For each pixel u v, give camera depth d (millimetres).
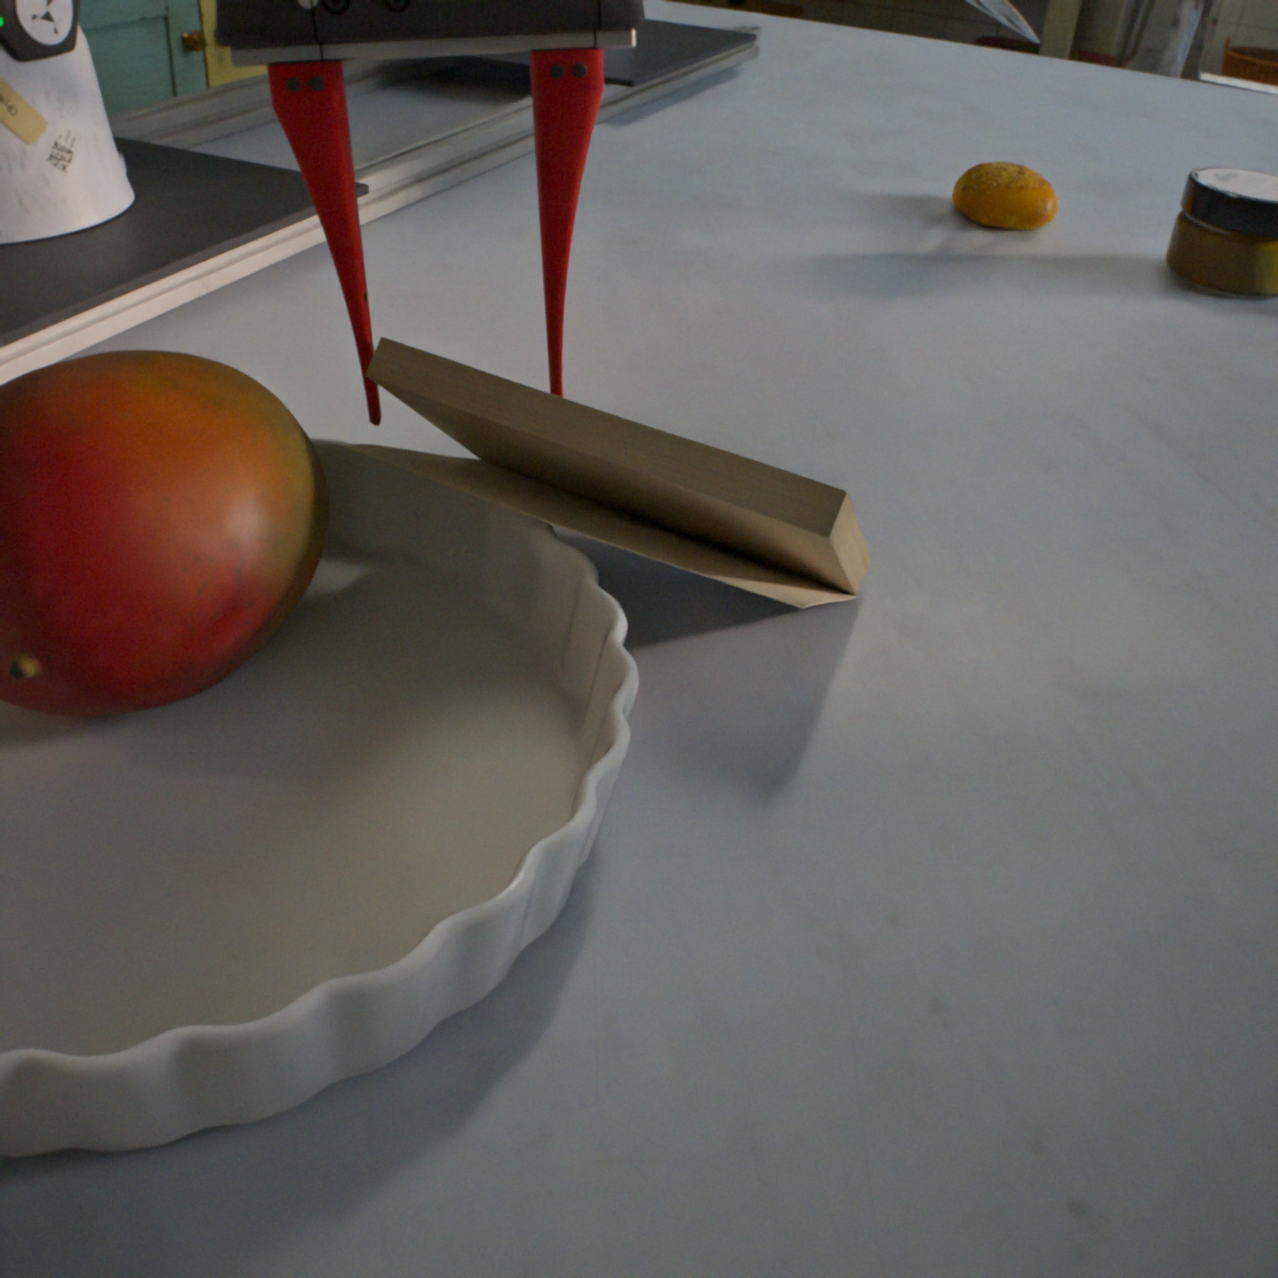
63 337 606
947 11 3384
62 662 332
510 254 770
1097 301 766
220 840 343
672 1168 279
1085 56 2987
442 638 426
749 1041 309
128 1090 248
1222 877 364
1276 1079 306
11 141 623
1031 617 472
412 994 274
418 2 370
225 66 2127
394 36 374
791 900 348
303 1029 259
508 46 392
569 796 366
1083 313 746
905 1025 315
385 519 463
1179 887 360
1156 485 567
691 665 435
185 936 315
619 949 330
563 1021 311
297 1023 255
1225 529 537
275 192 731
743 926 339
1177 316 754
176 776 363
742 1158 282
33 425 335
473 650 422
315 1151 277
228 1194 268
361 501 461
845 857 363
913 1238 268
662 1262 261
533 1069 299
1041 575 497
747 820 373
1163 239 885
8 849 335
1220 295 792
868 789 387
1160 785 396
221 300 685
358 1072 286
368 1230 263
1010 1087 301
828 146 1038
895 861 363
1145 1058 310
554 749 383
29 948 309
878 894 352
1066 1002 323
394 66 1136
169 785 360
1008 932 342
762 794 383
